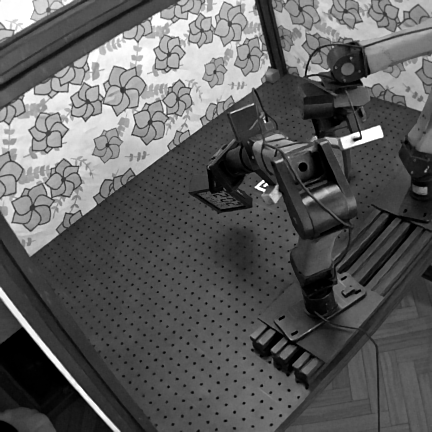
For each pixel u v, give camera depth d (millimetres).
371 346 1997
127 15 457
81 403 2150
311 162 784
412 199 1206
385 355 1948
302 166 837
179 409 1030
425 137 1086
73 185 1541
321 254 882
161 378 1098
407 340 1966
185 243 1391
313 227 744
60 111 1427
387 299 1091
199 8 1605
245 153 1059
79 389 580
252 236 1344
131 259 1404
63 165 1495
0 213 444
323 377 999
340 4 1522
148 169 1689
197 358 1114
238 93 1846
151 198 1572
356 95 1022
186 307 1229
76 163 1522
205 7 1618
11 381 1952
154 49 1555
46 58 427
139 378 1112
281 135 929
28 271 484
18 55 404
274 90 1850
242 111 1028
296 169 783
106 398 616
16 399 1942
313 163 785
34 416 1616
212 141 1710
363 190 1358
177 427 1000
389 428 1722
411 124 1508
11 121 1339
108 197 1636
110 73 1488
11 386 1906
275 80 1890
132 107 1581
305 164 790
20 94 419
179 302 1246
